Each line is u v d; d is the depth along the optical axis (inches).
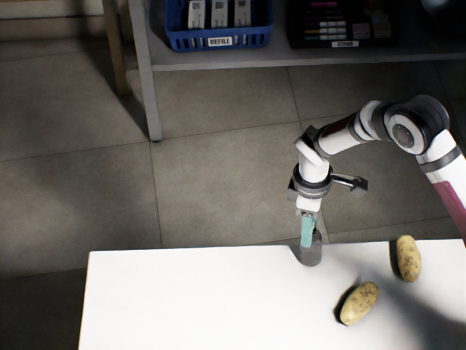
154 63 131.95
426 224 129.45
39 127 143.19
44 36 153.83
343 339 83.46
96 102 145.62
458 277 86.58
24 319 123.78
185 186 135.28
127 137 141.18
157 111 136.53
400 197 132.31
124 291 87.44
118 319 85.74
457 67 146.23
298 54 131.61
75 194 135.40
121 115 143.80
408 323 84.07
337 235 129.10
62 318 123.59
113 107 144.84
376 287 85.00
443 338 83.04
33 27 152.76
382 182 133.99
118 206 133.78
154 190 135.13
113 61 142.15
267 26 129.67
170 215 132.42
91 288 87.80
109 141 140.90
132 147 140.00
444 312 84.54
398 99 142.98
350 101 143.21
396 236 128.54
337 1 137.30
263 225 130.66
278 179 135.20
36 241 130.94
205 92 145.73
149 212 132.90
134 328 85.12
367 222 130.11
